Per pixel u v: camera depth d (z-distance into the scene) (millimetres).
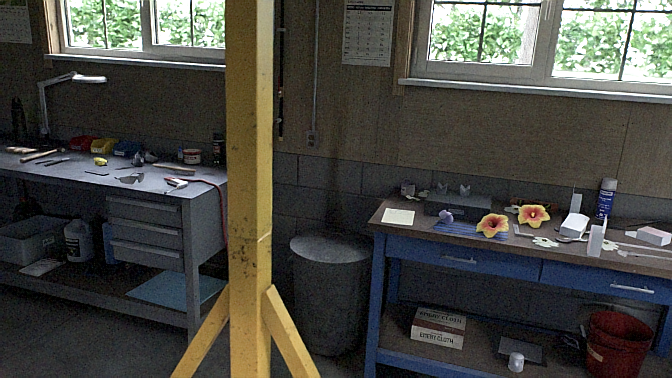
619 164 2434
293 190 3035
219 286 3004
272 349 2764
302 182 3001
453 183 2714
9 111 3593
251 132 1109
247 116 1102
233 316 1264
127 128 3304
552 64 2475
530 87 2446
